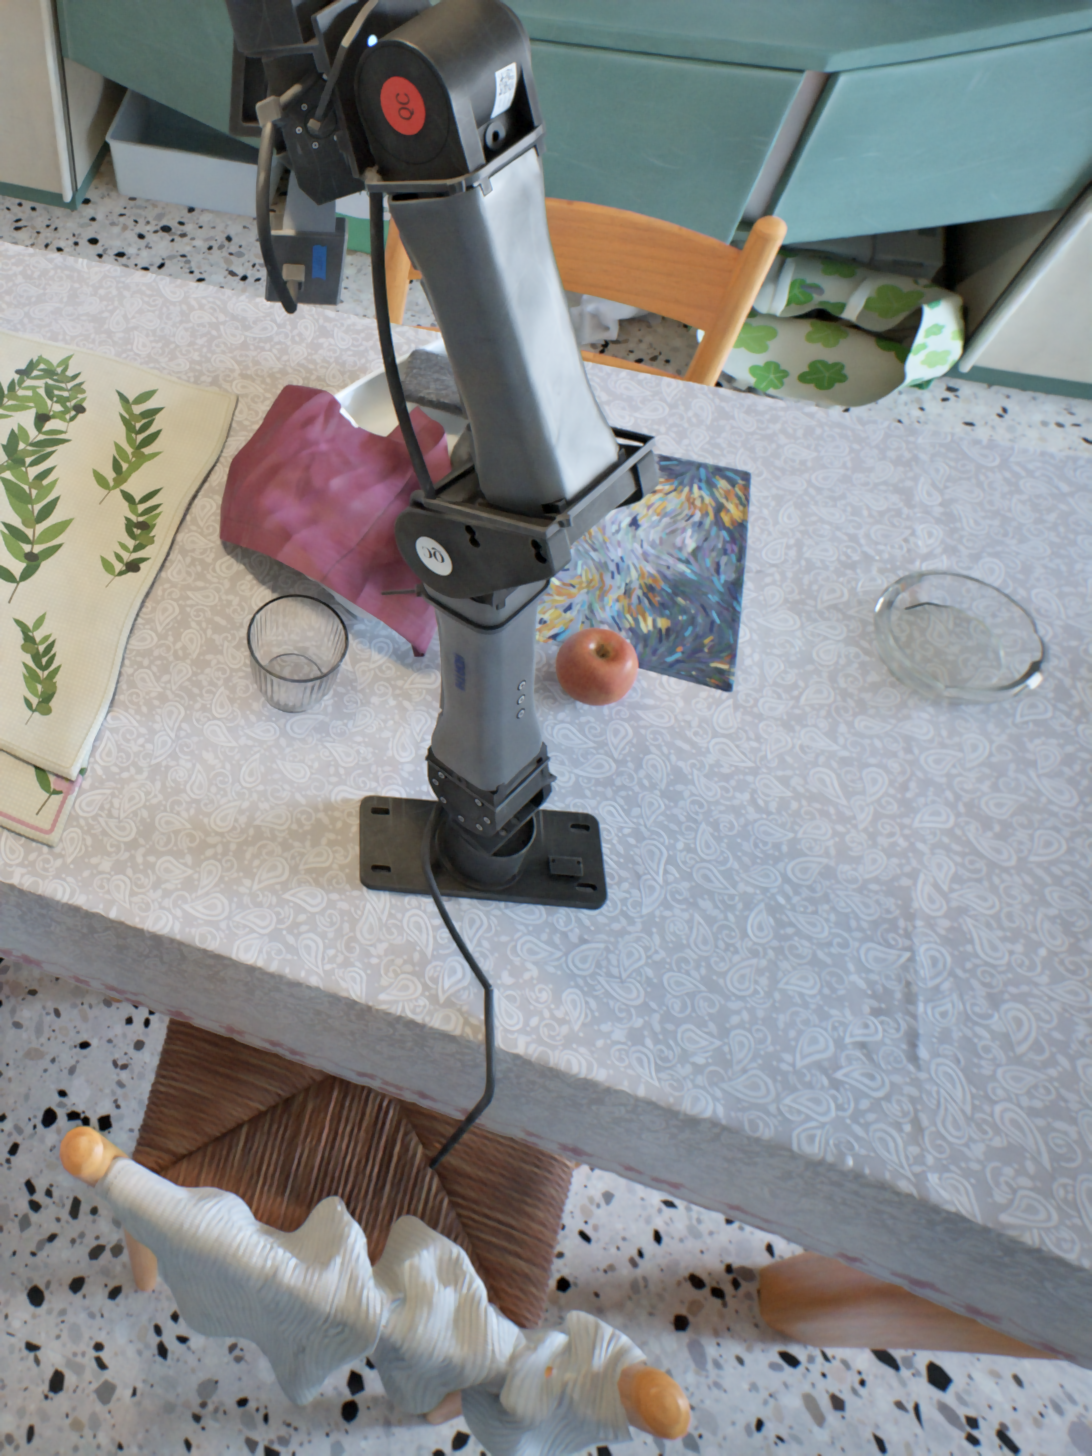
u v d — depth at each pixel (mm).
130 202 2616
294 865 996
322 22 564
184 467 1211
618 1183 1553
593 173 1904
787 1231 1019
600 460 636
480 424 638
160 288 1369
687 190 1881
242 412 1266
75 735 1053
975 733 1034
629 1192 1547
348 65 578
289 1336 827
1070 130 1822
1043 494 1162
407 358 1204
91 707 1068
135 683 1096
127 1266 1526
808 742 1036
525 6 1760
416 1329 770
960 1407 1440
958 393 2221
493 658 770
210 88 2104
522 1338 774
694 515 1167
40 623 1125
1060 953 937
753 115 1761
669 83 1759
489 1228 1131
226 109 2112
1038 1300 915
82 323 1347
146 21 2098
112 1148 864
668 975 937
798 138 1817
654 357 2304
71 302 1365
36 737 1058
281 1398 1448
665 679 1074
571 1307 1484
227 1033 1135
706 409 1236
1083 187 1939
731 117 1772
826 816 1000
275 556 1089
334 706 1074
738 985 931
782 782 1018
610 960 945
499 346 597
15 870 1003
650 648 1091
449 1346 767
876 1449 1419
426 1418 1426
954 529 1145
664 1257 1509
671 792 1017
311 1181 1155
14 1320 1502
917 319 2160
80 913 992
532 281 593
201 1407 1446
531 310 596
